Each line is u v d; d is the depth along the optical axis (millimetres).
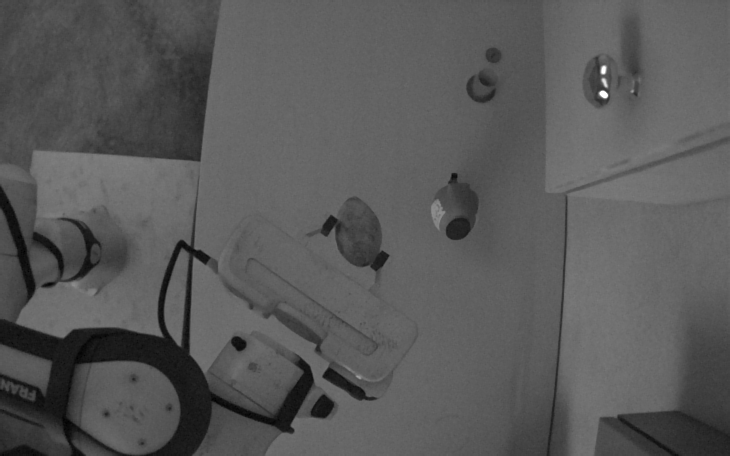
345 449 796
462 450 796
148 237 1004
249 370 428
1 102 1730
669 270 496
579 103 386
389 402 800
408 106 818
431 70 821
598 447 431
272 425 422
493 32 824
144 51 1736
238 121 817
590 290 704
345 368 482
